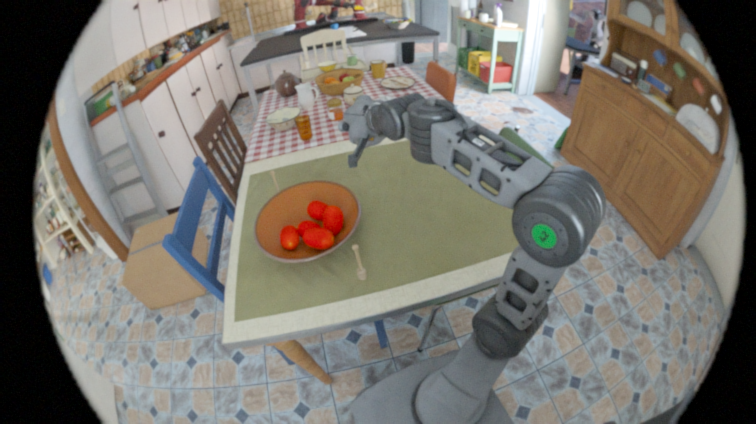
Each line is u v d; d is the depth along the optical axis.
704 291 1.071
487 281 0.595
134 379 0.971
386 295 0.588
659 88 1.251
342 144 1.022
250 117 3.096
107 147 1.322
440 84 1.422
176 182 1.733
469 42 3.827
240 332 0.528
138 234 1.368
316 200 0.713
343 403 1.030
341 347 1.218
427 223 0.726
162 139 1.566
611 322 1.149
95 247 1.695
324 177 0.886
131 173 1.535
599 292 1.287
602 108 1.618
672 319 1.044
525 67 2.918
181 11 1.854
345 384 1.092
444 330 1.254
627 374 0.925
